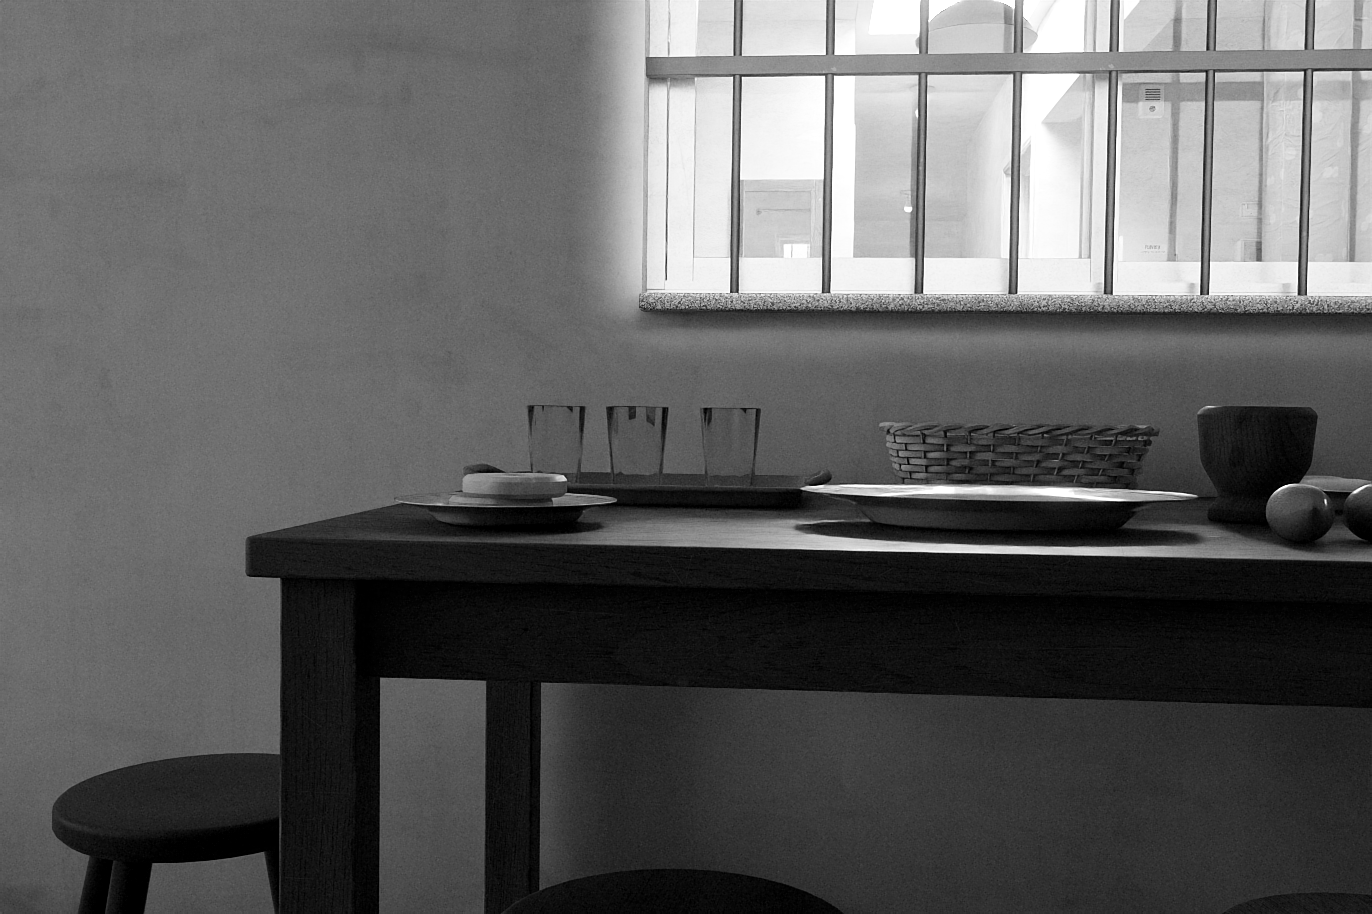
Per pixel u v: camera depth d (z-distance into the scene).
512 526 1.061
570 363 1.714
